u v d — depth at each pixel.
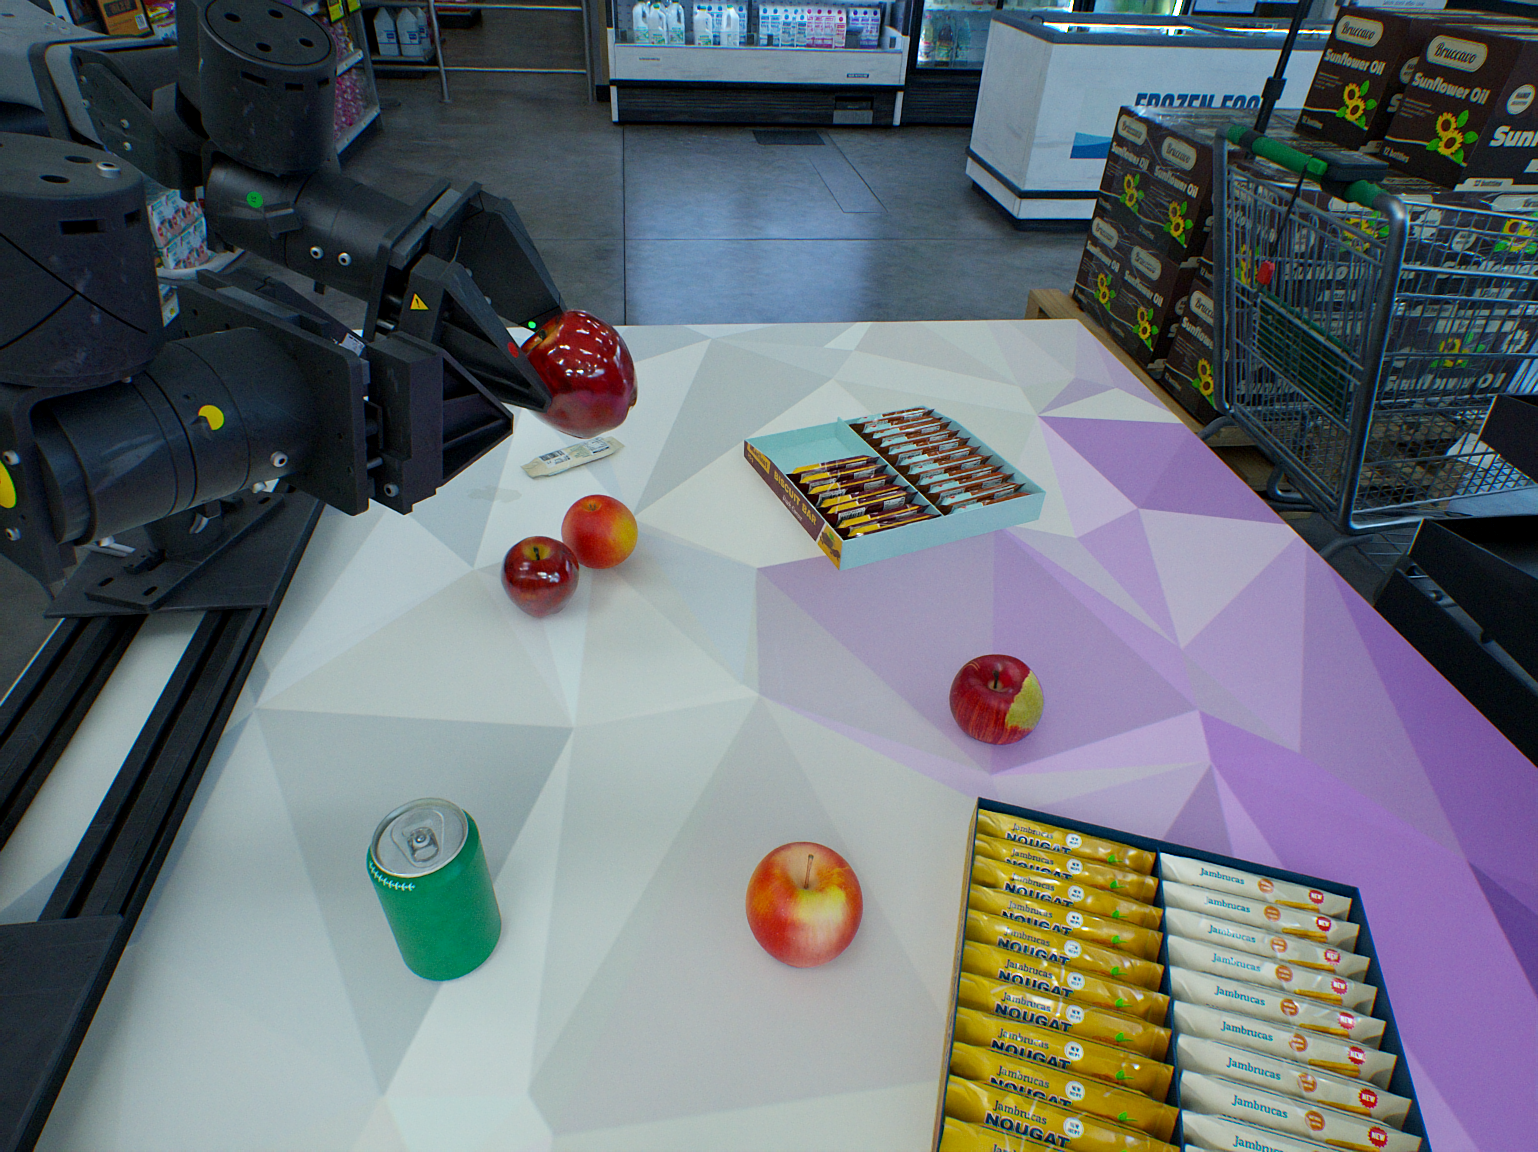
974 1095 0.525
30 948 0.559
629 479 1.101
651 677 0.833
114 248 0.274
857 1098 0.552
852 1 6.262
